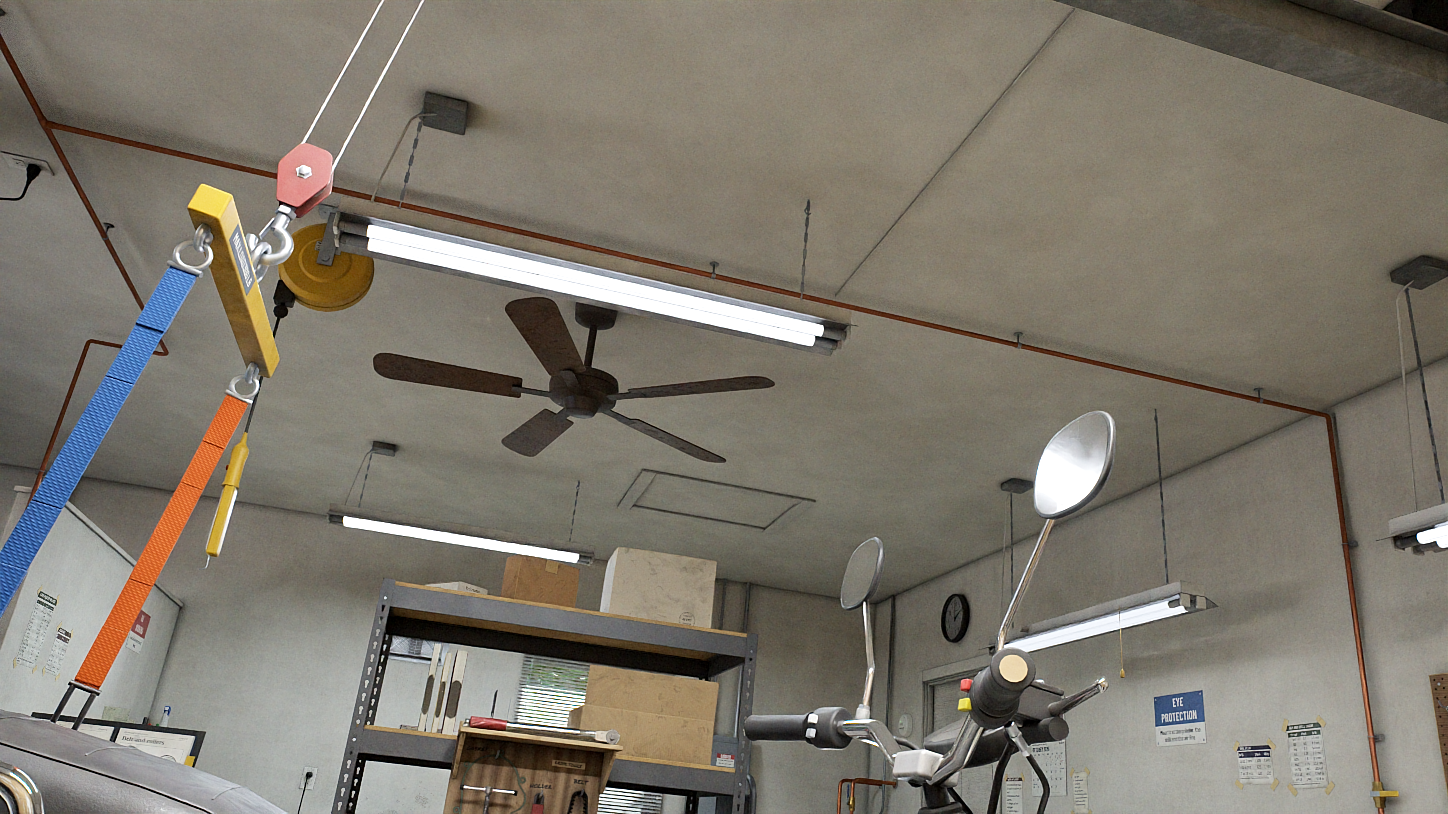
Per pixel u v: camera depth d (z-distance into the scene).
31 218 3.183
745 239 2.903
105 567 4.434
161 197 2.995
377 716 5.903
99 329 3.927
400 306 3.501
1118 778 4.234
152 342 0.911
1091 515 4.766
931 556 5.747
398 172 2.761
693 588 3.619
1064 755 4.611
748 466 4.658
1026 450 4.162
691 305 2.453
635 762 3.213
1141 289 2.948
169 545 1.164
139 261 3.379
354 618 6.047
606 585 3.729
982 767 5.361
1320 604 3.419
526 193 2.795
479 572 6.332
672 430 4.333
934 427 4.032
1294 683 3.461
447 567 6.290
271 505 6.094
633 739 3.280
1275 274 2.811
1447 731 2.886
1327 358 3.218
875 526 5.323
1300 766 3.372
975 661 5.507
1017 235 2.756
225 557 5.967
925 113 2.341
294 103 2.528
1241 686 3.685
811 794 6.430
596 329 3.333
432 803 5.830
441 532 4.782
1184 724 3.923
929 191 2.612
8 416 5.013
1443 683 2.925
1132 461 4.162
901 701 6.316
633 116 2.450
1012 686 0.827
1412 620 3.083
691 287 2.458
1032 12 2.035
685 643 3.383
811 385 3.777
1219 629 3.842
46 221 3.191
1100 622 3.687
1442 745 2.893
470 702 6.065
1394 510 3.214
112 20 2.313
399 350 3.840
